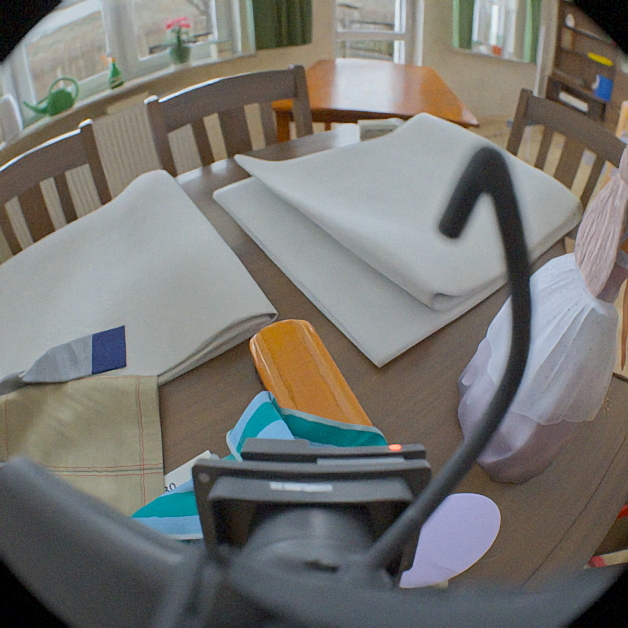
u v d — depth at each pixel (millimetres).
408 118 988
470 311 417
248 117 2032
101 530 50
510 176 55
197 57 1665
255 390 354
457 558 190
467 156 59
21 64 994
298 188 535
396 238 401
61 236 539
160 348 375
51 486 52
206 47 1631
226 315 377
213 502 132
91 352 367
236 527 147
